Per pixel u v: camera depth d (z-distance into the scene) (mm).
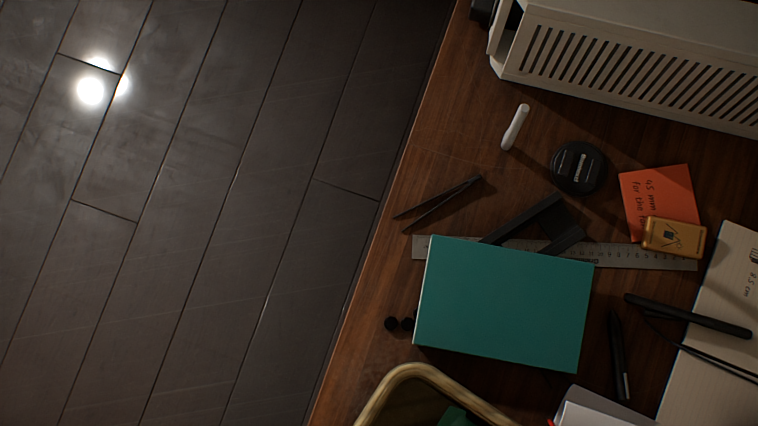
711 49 871
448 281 997
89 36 1887
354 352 1019
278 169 1831
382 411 998
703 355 1015
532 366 1014
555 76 1027
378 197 1819
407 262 1037
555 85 1052
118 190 1826
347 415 1006
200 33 1886
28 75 1873
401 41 1879
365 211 1814
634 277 1031
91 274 1795
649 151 1058
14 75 1873
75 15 1896
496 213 1046
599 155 1051
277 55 1876
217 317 1778
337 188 1823
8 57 1881
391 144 1839
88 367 1762
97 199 1823
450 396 958
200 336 1771
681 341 1016
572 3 874
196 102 1858
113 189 1827
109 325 1777
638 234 1034
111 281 1792
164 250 1803
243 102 1858
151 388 1754
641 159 1056
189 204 1820
